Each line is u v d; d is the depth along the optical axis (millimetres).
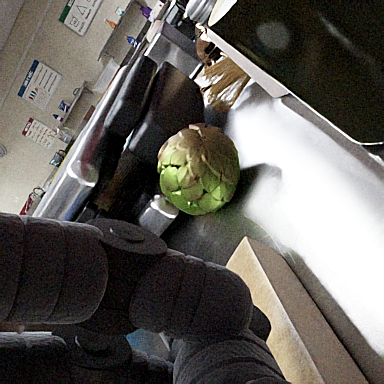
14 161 7838
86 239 87
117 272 89
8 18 6090
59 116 7185
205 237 336
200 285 94
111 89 502
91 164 352
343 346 161
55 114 7168
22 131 7485
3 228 78
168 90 464
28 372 89
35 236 81
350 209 202
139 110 395
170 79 496
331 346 154
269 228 258
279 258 221
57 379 91
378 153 205
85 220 370
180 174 293
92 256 86
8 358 88
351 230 193
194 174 289
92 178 350
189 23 1050
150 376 101
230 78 440
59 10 6407
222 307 93
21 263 77
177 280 93
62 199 358
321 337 155
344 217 202
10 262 76
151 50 758
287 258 225
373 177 199
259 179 306
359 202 199
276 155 302
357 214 195
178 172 293
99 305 91
